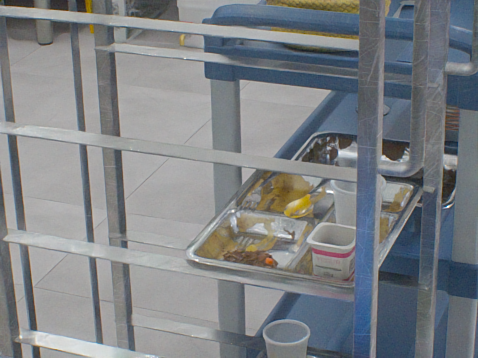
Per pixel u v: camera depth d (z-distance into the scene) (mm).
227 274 1637
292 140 2527
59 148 3876
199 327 2146
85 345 1793
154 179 3655
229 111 2093
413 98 1426
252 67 2039
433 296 1940
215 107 2100
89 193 2019
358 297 1556
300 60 2003
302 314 2606
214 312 2972
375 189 1487
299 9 1929
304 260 1672
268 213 1780
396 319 2579
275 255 1729
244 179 3642
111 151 2046
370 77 1430
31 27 4988
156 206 3494
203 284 3094
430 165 1848
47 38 4763
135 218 3429
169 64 4547
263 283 1614
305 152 2362
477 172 1973
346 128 2628
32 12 1588
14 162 1781
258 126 4000
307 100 4195
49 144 3907
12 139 1766
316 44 1447
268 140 3896
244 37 1475
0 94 4315
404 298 2655
